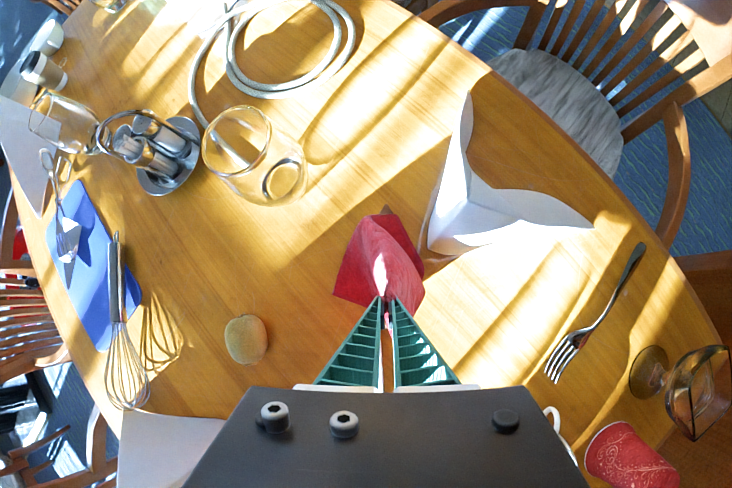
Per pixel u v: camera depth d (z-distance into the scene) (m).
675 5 0.298
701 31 0.280
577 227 0.248
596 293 0.299
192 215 0.386
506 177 0.331
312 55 0.389
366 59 0.375
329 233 0.355
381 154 0.356
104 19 0.500
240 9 0.408
